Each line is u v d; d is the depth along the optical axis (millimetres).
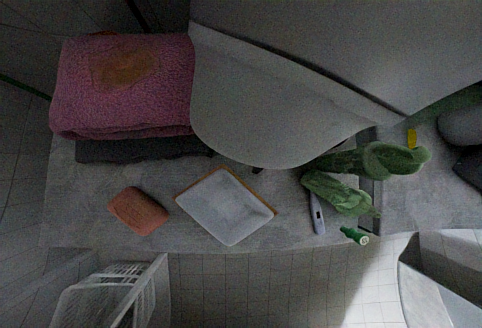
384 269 1200
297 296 1109
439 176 271
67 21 265
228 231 195
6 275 522
